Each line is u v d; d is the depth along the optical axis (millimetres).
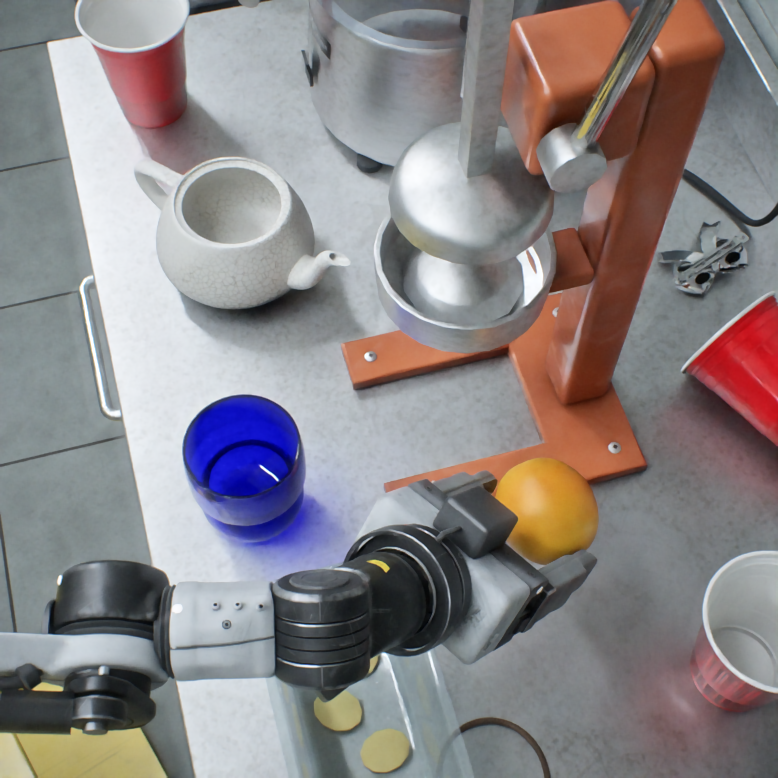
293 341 1004
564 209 1076
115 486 1917
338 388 983
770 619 859
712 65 639
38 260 2122
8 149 2241
